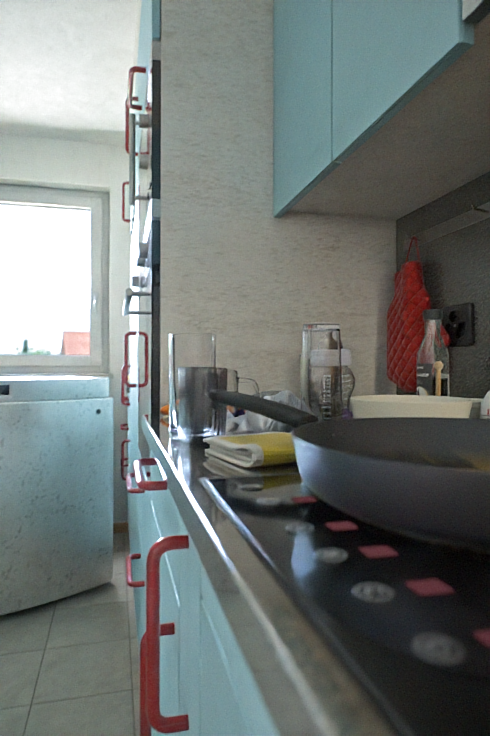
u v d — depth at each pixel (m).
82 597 2.188
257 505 0.361
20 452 1.995
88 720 1.428
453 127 0.750
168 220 1.087
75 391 2.172
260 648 0.197
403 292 1.105
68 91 2.454
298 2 0.985
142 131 1.463
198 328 1.102
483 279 0.931
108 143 3.026
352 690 0.155
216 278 1.112
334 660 0.171
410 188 1.006
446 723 0.141
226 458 0.531
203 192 1.105
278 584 0.231
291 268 1.155
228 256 1.119
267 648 0.188
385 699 0.151
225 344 1.116
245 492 0.399
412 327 1.078
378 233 1.209
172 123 1.089
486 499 0.242
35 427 2.030
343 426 0.477
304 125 0.953
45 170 2.956
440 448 0.493
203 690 0.436
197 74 1.103
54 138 2.959
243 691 0.301
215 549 0.285
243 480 0.441
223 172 1.117
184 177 1.095
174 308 1.089
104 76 2.327
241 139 1.127
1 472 1.955
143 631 1.327
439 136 0.779
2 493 1.957
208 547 0.306
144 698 0.628
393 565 0.252
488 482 0.239
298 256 1.159
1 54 2.163
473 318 0.954
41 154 2.950
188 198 1.097
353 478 0.288
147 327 1.606
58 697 1.526
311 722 0.146
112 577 2.289
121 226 3.061
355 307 1.194
